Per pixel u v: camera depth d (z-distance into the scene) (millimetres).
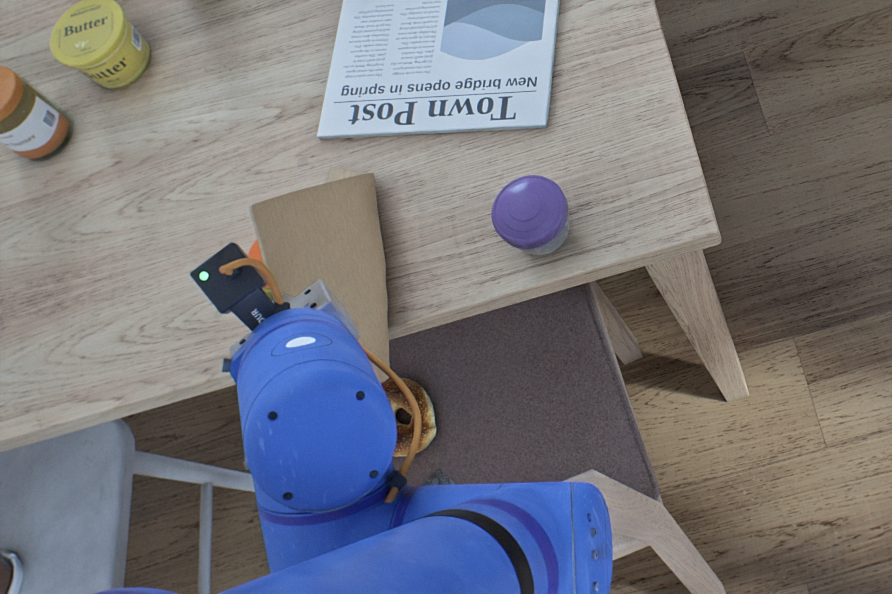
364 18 1409
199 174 1370
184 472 1752
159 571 1966
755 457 1843
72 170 1412
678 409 1902
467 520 674
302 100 1386
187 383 1253
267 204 1116
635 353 1922
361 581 514
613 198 1243
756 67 2151
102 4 1417
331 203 1191
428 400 1495
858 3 2165
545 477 1432
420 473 1466
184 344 1274
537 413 1471
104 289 1327
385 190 1307
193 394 1273
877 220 1972
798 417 1856
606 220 1233
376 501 821
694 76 2170
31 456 1591
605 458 1428
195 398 2094
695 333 1550
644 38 1323
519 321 1531
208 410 2079
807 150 2056
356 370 782
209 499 1805
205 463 2035
